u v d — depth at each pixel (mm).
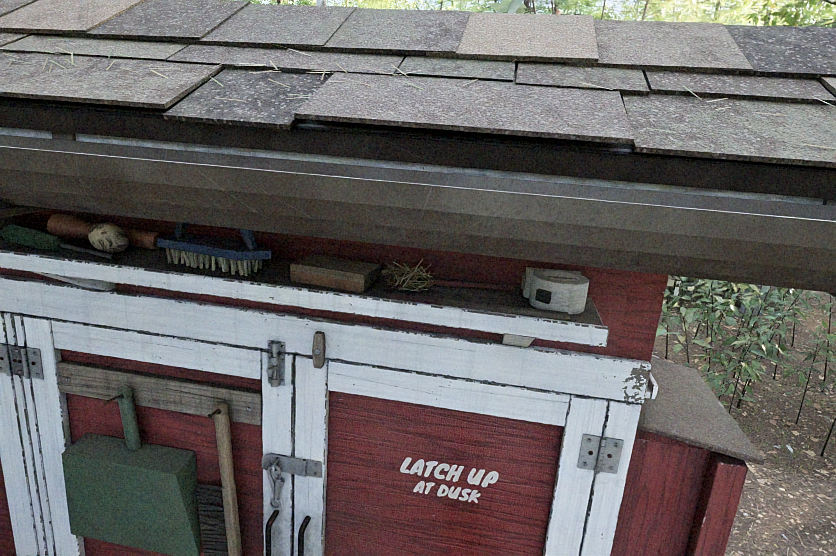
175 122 470
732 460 821
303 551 925
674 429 825
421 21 604
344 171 468
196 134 474
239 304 878
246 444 949
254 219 398
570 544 868
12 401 995
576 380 793
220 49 565
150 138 487
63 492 1032
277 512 949
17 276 940
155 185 390
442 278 796
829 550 2574
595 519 848
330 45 557
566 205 341
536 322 635
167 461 940
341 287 707
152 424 973
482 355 809
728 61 508
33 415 995
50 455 1013
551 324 632
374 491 928
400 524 936
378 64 527
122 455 947
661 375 1027
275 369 867
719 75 498
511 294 743
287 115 444
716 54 522
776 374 4658
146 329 902
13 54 564
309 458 913
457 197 352
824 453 3703
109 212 434
